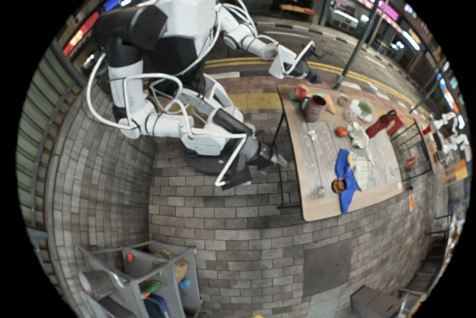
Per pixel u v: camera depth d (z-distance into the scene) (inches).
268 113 60.98
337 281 33.45
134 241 33.71
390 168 19.58
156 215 46.16
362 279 30.91
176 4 5.22
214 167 45.54
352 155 20.99
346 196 18.51
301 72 16.48
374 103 66.18
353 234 40.37
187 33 8.81
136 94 9.79
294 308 30.75
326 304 29.18
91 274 6.82
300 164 21.12
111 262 19.89
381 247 35.29
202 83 20.70
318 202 18.88
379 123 17.72
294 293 33.86
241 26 15.52
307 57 15.83
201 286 36.21
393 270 26.89
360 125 23.76
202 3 6.92
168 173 52.27
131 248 24.35
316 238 41.68
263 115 60.53
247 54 82.33
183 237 43.40
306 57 15.84
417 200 38.97
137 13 3.00
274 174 50.88
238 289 35.89
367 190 18.83
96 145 23.41
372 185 19.00
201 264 39.69
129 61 6.36
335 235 41.31
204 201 48.10
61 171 11.05
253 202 47.62
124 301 8.62
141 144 45.49
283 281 36.44
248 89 67.34
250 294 34.93
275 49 15.12
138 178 42.92
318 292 32.63
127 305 8.34
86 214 17.28
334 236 41.23
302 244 41.40
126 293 9.63
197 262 39.94
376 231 38.90
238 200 48.00
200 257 40.69
